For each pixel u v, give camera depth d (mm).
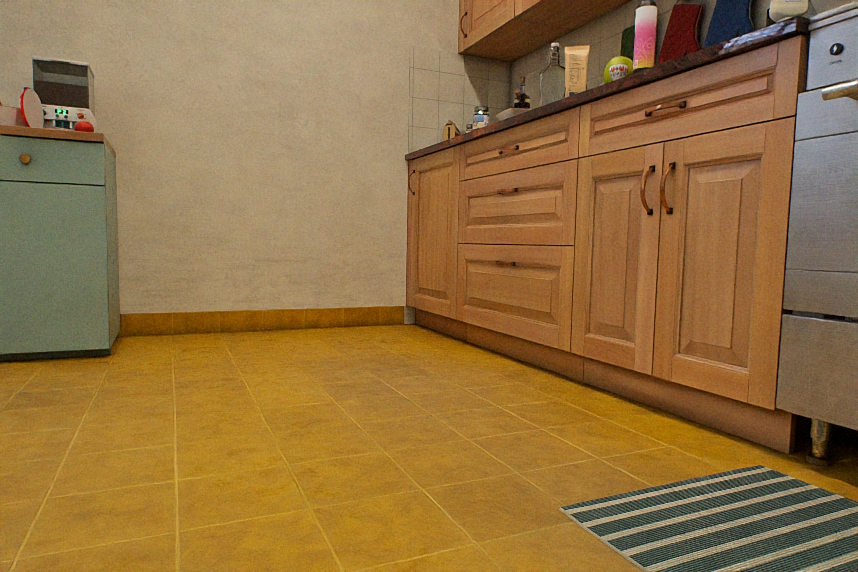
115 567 760
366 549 817
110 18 2419
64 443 1210
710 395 1407
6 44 2281
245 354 2184
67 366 1925
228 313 2703
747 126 1245
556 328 1879
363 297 2983
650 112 1492
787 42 1162
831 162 1075
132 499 958
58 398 1544
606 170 1649
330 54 2809
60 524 870
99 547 808
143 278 2553
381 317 3021
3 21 2271
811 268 1112
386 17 2909
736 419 1343
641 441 1294
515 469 1118
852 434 1373
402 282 3066
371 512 929
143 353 2165
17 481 1019
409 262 3024
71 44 2370
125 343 2362
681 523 900
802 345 1130
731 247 1287
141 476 1051
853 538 864
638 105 1535
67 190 1984
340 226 2902
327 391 1671
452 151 2544
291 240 2807
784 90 1169
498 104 3209
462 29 2980
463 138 2404
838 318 1104
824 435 1164
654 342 1495
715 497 997
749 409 1313
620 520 907
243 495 981
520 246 2062
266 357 2136
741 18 1877
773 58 1189
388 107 2953
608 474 1103
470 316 2416
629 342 1585
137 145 2500
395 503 963
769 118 1199
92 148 2004
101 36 2411
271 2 2677
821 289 1095
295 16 2726
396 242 3033
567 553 817
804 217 1123
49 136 1942
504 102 3223
